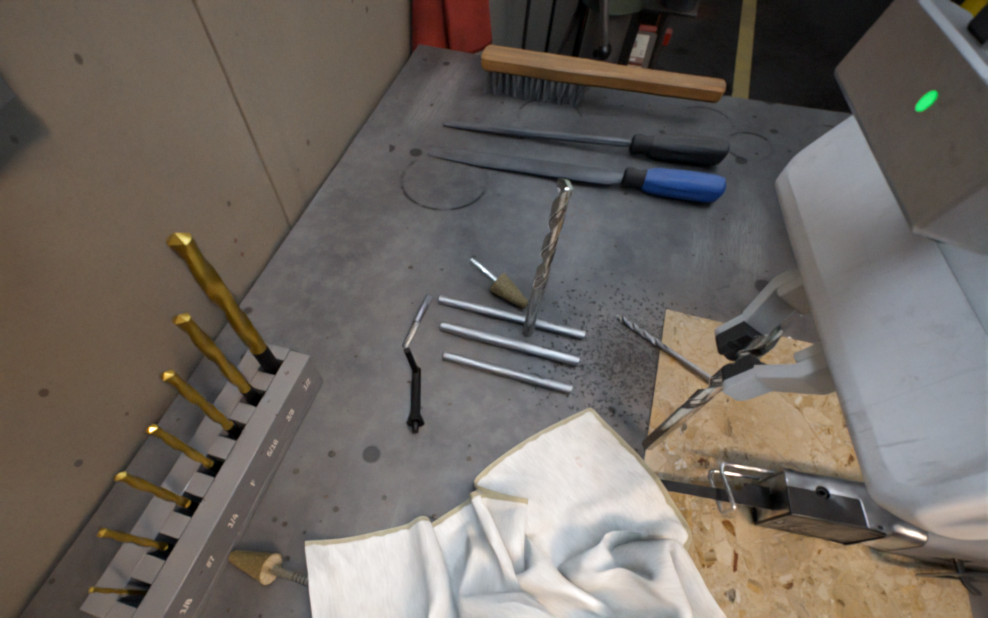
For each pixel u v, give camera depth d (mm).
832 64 2215
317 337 384
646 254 430
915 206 113
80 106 272
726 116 529
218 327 437
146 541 251
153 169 326
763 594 292
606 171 463
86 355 316
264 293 406
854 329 167
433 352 378
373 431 345
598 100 544
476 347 380
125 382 353
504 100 544
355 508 318
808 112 531
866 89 138
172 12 310
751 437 342
